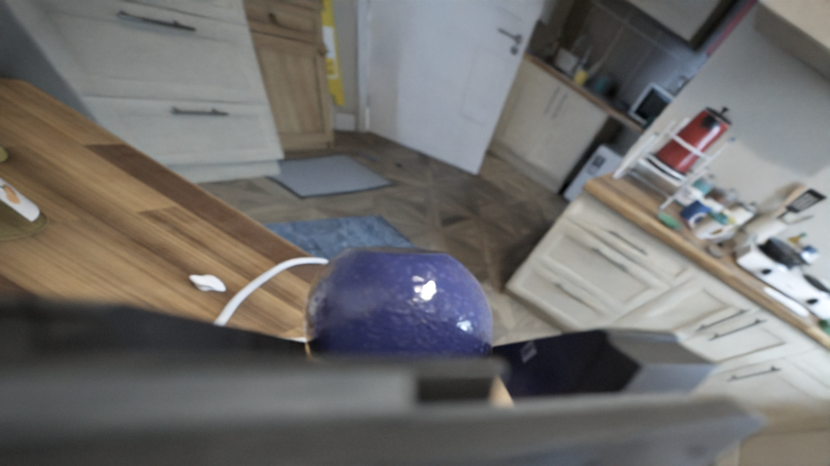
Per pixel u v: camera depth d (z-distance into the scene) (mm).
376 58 1828
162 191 336
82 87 892
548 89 2326
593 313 1459
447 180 2279
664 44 2209
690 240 1035
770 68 960
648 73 2362
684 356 70
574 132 2468
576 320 1553
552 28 2350
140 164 345
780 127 1048
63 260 258
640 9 1969
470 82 1935
